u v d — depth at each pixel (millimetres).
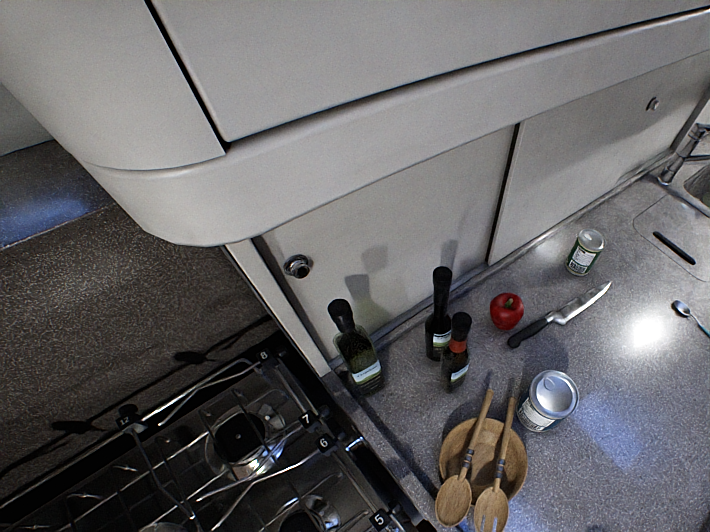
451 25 169
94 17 93
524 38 207
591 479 706
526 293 910
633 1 247
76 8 90
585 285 947
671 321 926
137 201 149
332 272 544
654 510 690
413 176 513
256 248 393
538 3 194
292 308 507
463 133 234
